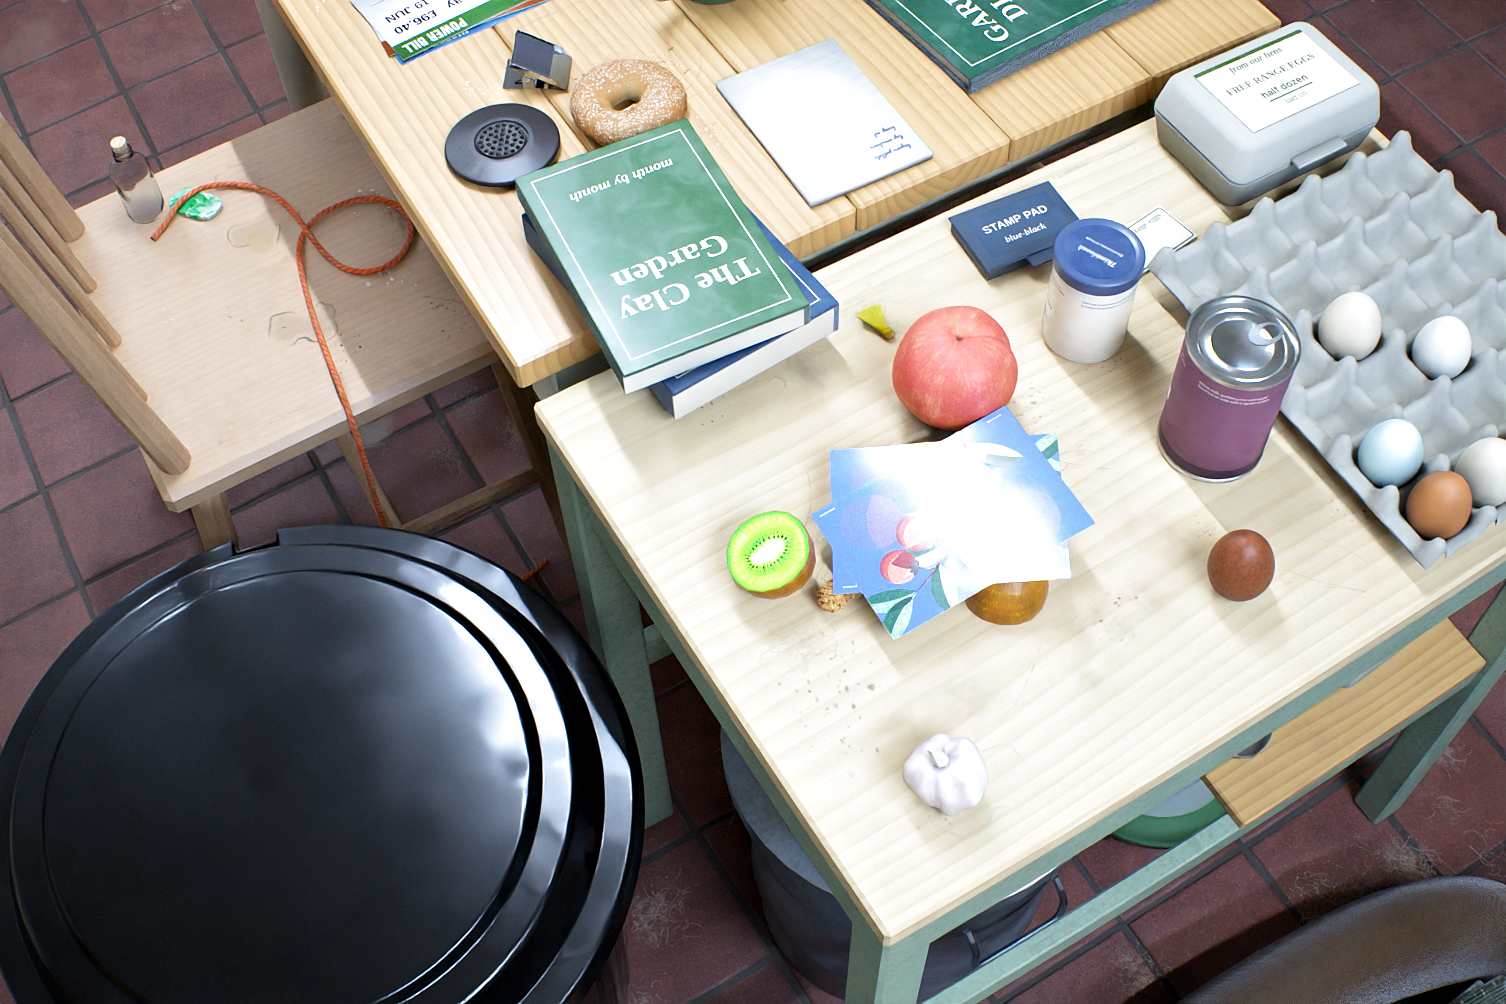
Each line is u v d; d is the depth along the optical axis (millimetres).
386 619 1288
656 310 1142
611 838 1236
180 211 1653
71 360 1307
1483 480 1083
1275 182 1271
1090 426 1171
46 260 1444
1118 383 1190
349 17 1388
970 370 1108
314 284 1604
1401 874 1729
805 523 1132
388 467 2033
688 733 1838
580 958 1187
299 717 1243
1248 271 1208
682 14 1378
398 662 1268
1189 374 1077
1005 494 1095
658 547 1124
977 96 1320
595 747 1272
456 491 2012
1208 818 1765
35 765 1233
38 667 1890
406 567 1323
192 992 1128
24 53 2464
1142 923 1709
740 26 1368
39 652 1901
